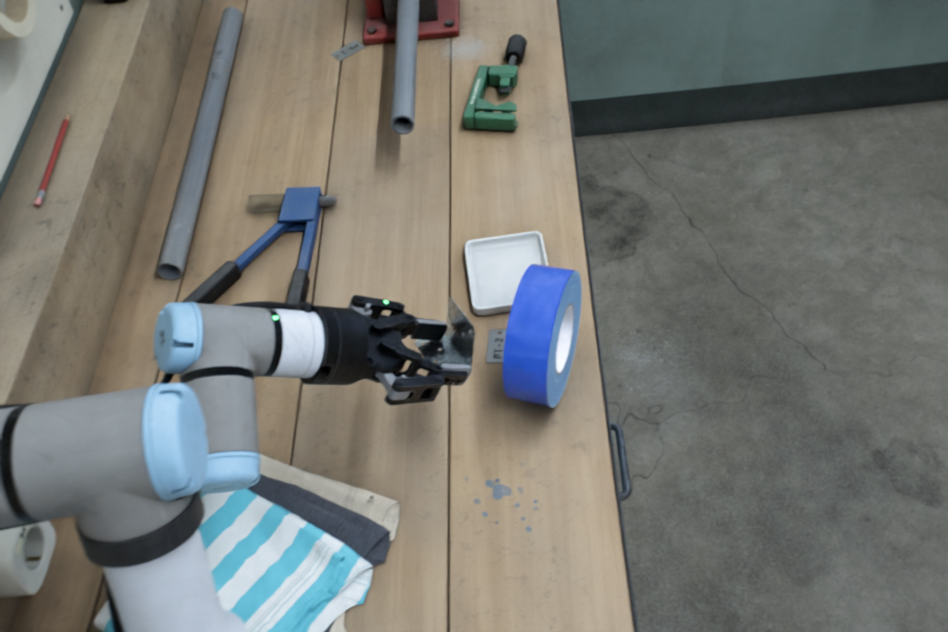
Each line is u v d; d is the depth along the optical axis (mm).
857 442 2097
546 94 1522
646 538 1997
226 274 1299
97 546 677
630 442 2145
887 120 2735
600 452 1095
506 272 1281
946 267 2381
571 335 1141
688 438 2138
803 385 2201
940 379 2181
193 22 1718
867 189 2573
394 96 1398
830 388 2189
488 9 1686
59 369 1155
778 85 2715
